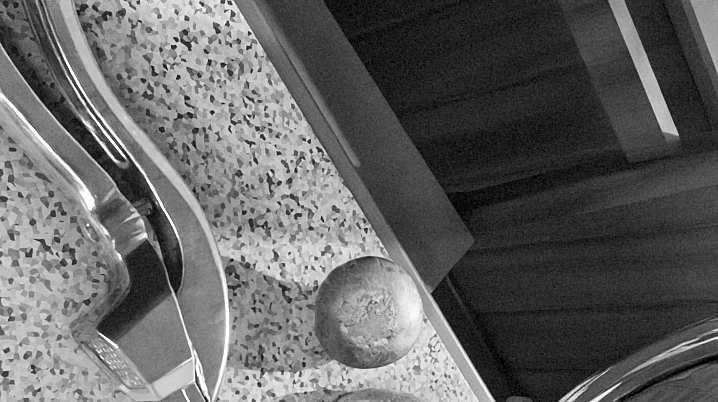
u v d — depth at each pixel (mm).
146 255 360
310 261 435
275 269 423
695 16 858
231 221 408
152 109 384
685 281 1097
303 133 430
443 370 489
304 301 433
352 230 449
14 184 350
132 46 377
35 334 357
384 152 808
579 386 129
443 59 1089
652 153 752
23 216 353
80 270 367
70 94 356
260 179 416
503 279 1280
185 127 393
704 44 869
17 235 351
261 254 418
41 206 357
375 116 801
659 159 750
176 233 368
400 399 446
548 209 831
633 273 1136
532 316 1296
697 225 1038
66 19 342
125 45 376
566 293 1227
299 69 751
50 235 359
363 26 1127
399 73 1143
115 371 369
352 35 1147
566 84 1013
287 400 429
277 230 423
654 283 1127
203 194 399
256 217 416
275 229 422
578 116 1031
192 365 366
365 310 417
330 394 444
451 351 494
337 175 443
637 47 711
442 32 1064
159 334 356
